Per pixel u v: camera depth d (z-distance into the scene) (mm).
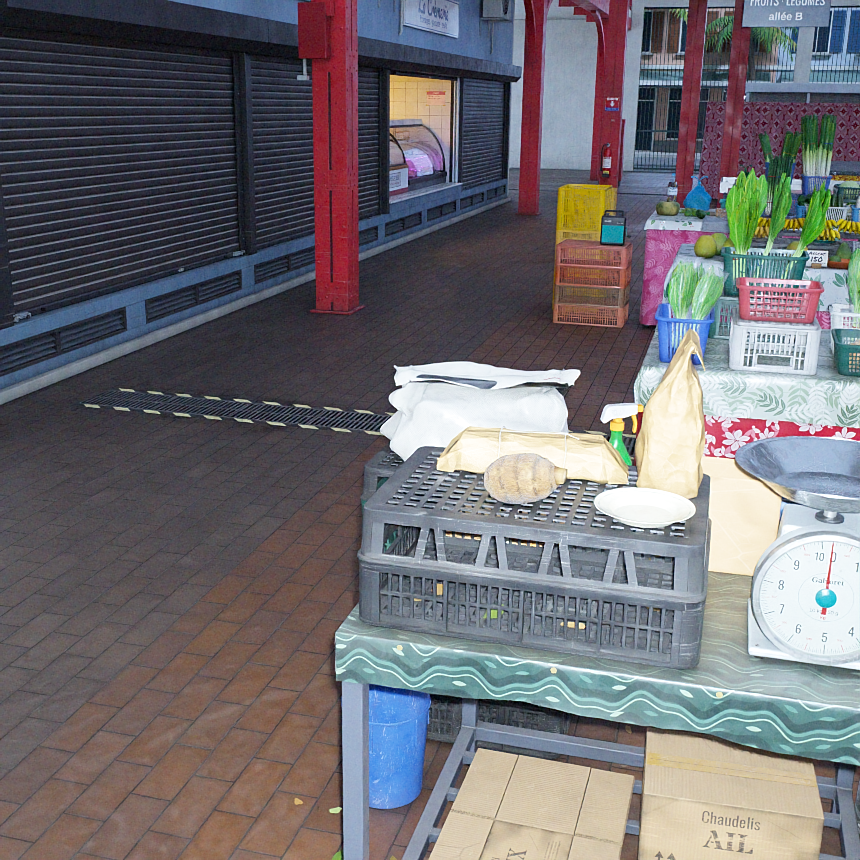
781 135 21110
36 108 6826
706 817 2353
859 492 1813
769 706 1728
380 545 1872
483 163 19013
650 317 9014
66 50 7075
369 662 1899
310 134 11231
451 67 15281
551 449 1998
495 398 2940
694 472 1915
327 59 8921
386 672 1892
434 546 2247
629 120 30607
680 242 8815
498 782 2747
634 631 1898
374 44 12043
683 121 19020
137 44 7888
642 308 9041
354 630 1916
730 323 4619
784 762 2490
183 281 8713
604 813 2633
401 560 1867
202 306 9070
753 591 1790
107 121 7606
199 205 9058
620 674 1783
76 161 7297
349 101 9051
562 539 1781
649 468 1907
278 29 9552
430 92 16974
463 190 17647
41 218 6980
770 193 9102
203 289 9082
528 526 1796
